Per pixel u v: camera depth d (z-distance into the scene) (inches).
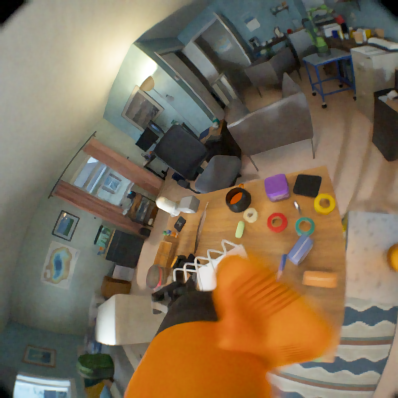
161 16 34.11
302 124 31.01
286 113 30.14
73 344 46.06
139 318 29.64
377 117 16.58
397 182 16.28
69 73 26.05
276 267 13.79
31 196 47.21
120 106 88.41
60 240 69.46
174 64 71.43
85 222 86.29
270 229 15.87
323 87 46.85
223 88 87.63
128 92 76.28
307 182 15.02
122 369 29.14
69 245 74.12
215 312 2.65
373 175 23.12
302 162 44.40
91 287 79.69
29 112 20.13
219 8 45.35
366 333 10.42
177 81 69.23
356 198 26.20
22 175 32.59
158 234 98.59
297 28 39.04
